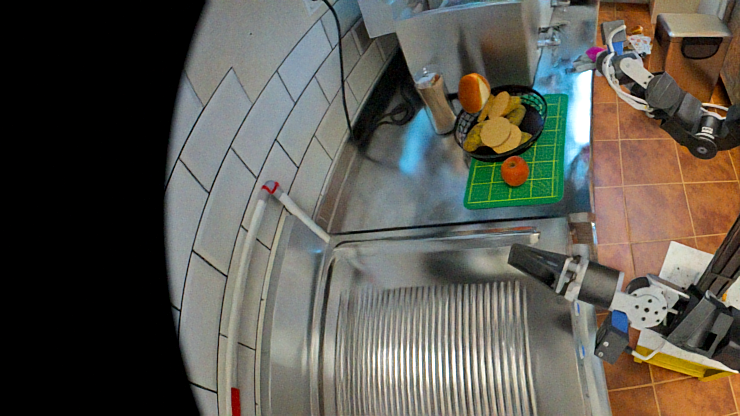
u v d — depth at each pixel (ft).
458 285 1.606
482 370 1.423
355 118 1.713
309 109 1.070
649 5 9.122
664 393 4.151
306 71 0.946
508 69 2.375
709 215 5.863
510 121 2.257
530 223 1.969
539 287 1.790
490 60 2.225
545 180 2.230
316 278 1.108
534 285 1.785
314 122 1.154
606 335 1.340
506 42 2.153
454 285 1.595
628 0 9.010
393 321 1.319
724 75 7.101
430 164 1.971
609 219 5.260
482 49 2.105
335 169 1.453
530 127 2.412
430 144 2.047
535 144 2.355
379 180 1.734
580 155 2.438
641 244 5.209
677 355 3.057
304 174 1.094
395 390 1.127
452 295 1.559
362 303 1.258
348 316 1.169
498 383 1.423
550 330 1.688
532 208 2.101
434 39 1.810
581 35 3.239
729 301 3.423
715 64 6.024
